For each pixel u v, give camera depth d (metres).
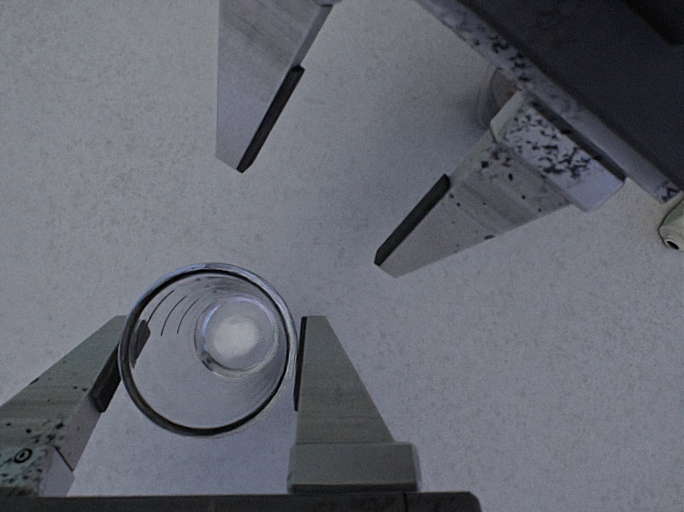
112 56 0.338
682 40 0.071
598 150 0.097
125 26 0.340
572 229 0.351
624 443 0.340
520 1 0.075
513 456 0.333
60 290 0.321
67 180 0.328
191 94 0.339
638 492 0.337
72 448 0.110
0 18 0.334
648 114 0.080
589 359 0.343
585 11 0.074
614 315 0.347
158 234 0.329
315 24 0.096
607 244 0.352
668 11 0.068
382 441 0.106
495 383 0.337
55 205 0.326
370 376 0.331
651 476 0.339
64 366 0.124
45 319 0.319
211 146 0.337
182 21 0.343
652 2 0.068
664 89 0.078
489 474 0.331
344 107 0.347
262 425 0.323
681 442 0.343
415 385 0.333
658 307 0.350
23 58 0.333
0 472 0.096
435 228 0.115
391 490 0.096
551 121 0.094
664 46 0.075
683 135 0.081
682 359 0.348
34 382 0.119
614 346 0.345
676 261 0.354
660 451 0.341
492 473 0.331
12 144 0.327
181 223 0.331
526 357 0.340
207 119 0.339
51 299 0.320
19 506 0.081
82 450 0.114
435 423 0.331
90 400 0.118
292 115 0.343
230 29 0.098
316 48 0.349
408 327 0.336
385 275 0.338
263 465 0.321
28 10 0.336
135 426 0.317
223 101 0.107
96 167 0.330
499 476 0.331
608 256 0.351
